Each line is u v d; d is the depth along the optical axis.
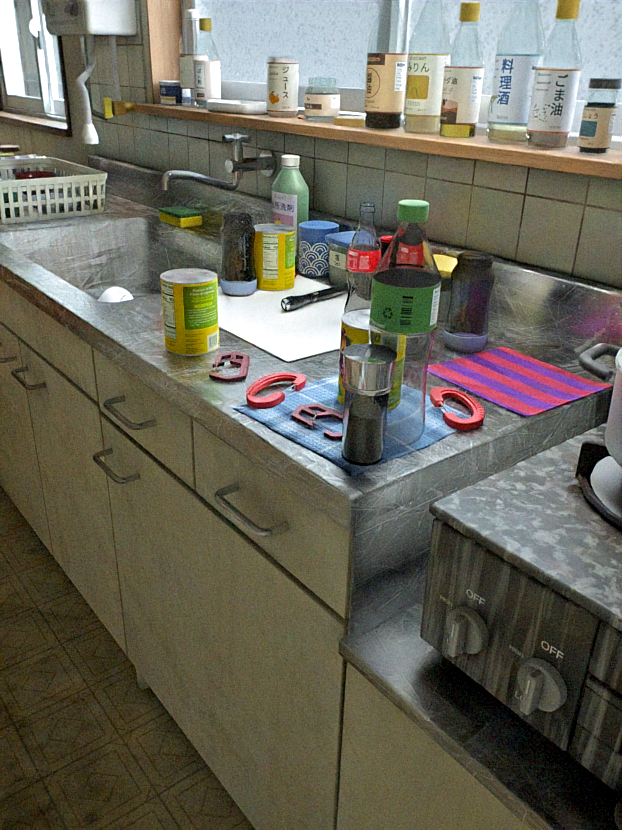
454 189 1.169
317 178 1.429
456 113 1.127
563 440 0.878
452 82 1.113
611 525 0.631
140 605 1.284
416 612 0.793
